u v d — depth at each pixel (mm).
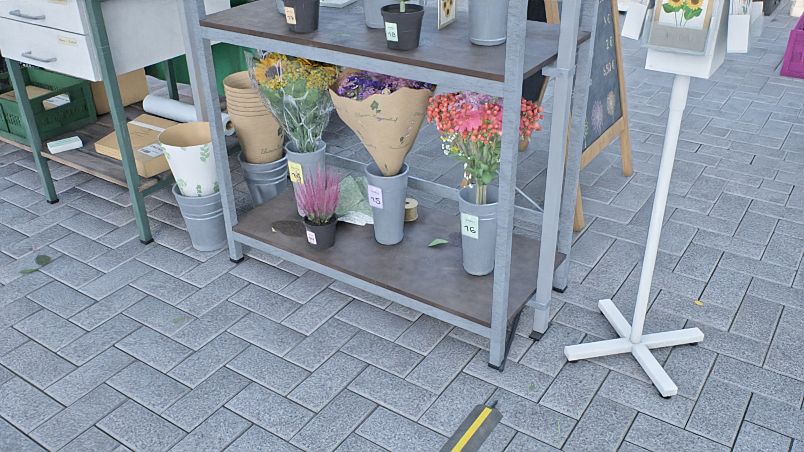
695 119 3409
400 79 1926
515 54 1493
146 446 1705
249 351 2001
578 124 1942
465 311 1907
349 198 2301
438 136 3298
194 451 1690
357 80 1953
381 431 1733
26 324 2128
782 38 4551
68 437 1735
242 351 2009
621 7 5076
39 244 2526
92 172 2536
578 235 2509
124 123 2301
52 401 1844
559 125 1722
